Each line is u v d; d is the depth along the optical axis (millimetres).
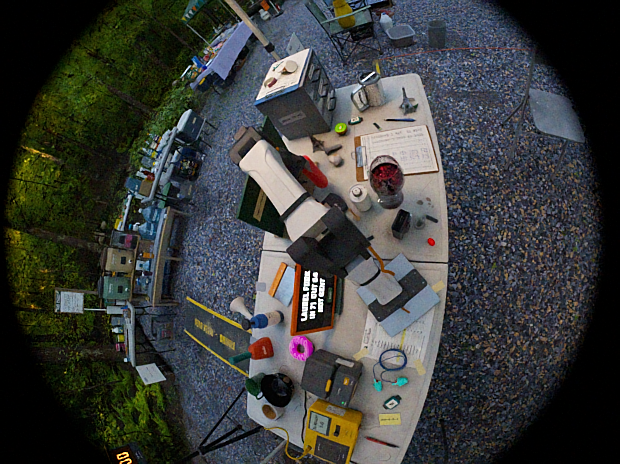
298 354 640
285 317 735
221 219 2307
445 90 1223
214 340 1940
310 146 863
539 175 760
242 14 651
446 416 768
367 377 529
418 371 456
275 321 687
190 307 2303
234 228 2130
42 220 3936
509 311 769
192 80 2813
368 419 478
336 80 1885
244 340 1719
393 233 547
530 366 578
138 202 5313
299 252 244
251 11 5606
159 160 2336
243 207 511
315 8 1413
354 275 324
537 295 676
